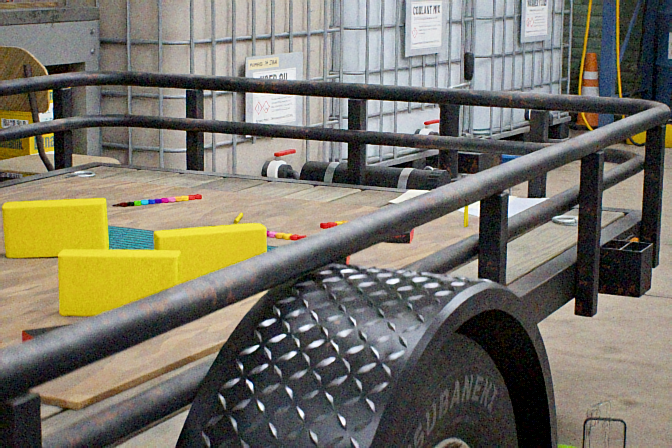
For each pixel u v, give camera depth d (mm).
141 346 2168
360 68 6180
